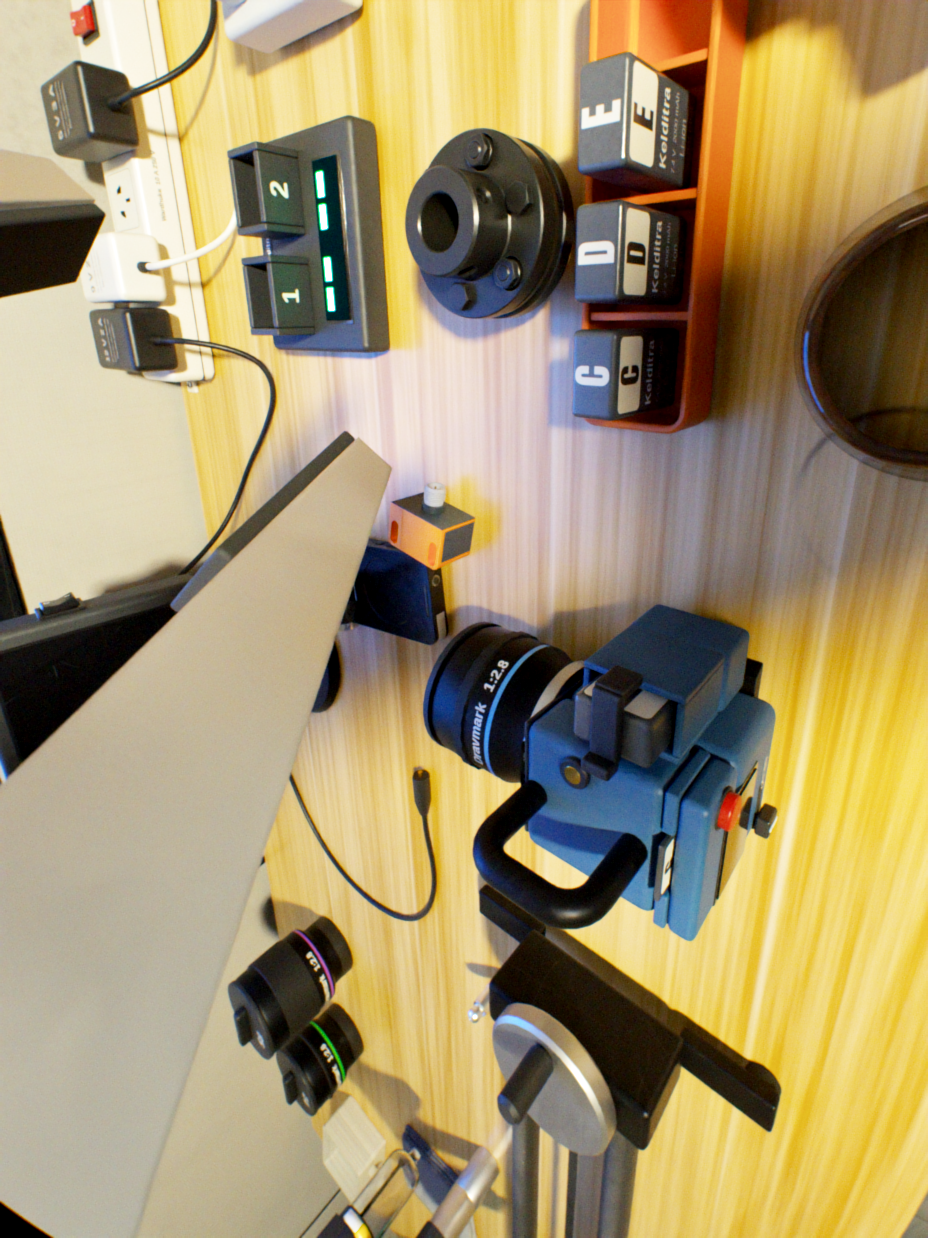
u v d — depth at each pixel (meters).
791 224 0.204
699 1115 0.344
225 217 0.412
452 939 0.469
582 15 0.229
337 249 0.315
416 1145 0.604
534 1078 0.282
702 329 0.214
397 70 0.290
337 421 0.391
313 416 0.407
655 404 0.228
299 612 0.061
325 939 0.593
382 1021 0.596
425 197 0.225
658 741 0.198
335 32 0.308
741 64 0.197
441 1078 0.545
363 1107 0.694
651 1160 0.383
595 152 0.185
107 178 0.429
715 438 0.239
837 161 0.191
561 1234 0.481
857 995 0.262
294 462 0.436
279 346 0.373
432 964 0.500
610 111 0.179
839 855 0.251
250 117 0.368
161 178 0.414
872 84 0.181
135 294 0.399
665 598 0.272
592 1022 0.319
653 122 0.188
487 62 0.259
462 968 0.471
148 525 0.535
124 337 0.405
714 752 0.214
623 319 0.226
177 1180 0.701
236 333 0.441
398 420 0.354
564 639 0.317
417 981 0.526
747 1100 0.296
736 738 0.219
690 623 0.245
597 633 0.302
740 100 0.204
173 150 0.416
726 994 0.309
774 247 0.209
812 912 0.266
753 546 0.241
